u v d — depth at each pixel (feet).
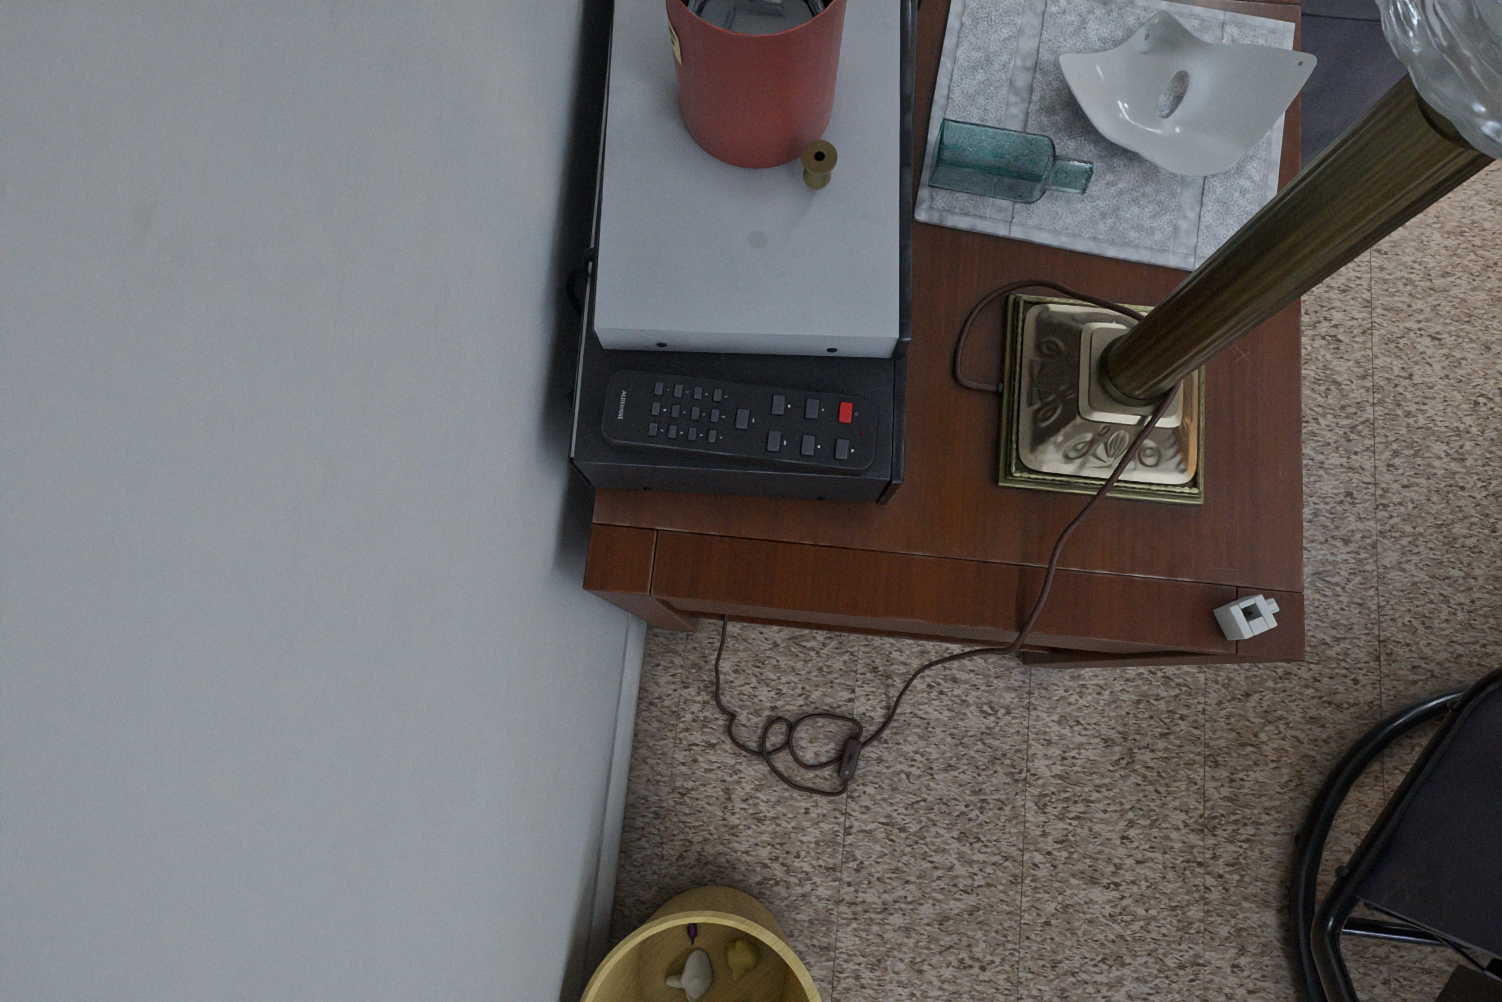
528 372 1.981
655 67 2.040
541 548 2.243
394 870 1.496
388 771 1.428
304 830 1.175
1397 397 4.345
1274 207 1.452
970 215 2.455
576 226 2.280
